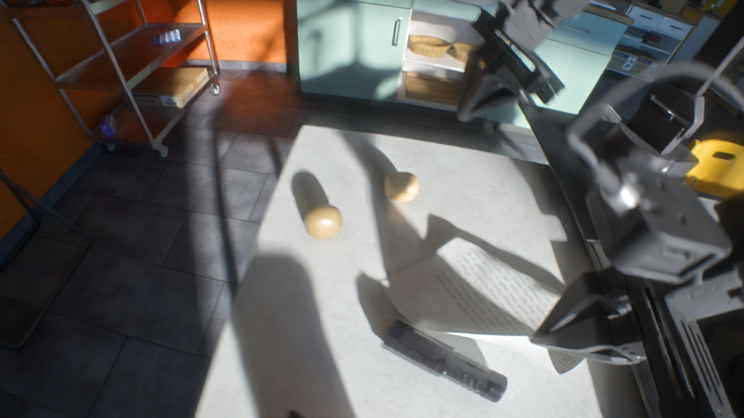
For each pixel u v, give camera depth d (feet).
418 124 6.174
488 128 6.390
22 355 2.652
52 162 3.951
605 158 1.679
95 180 4.474
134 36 4.869
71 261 3.494
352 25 4.903
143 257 3.703
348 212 1.455
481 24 1.030
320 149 1.722
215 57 6.985
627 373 1.024
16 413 2.298
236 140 5.398
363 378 0.987
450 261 1.279
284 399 0.913
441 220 1.474
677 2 8.098
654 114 1.436
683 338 0.384
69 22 3.756
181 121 5.674
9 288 3.103
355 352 1.046
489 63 1.005
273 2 5.889
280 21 6.222
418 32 6.116
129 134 4.584
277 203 1.449
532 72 0.783
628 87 0.310
